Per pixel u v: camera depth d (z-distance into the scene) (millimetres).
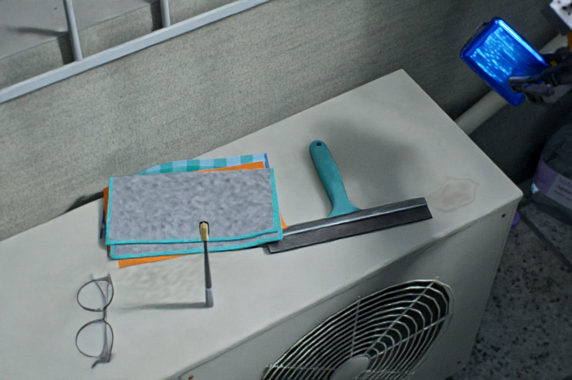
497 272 2209
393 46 1727
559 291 2180
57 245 1445
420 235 1471
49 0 1355
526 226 2293
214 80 1536
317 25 1579
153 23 1386
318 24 1579
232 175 1517
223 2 1431
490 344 2092
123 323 1364
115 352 1335
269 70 1591
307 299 1395
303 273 1423
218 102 1577
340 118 1618
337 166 1552
